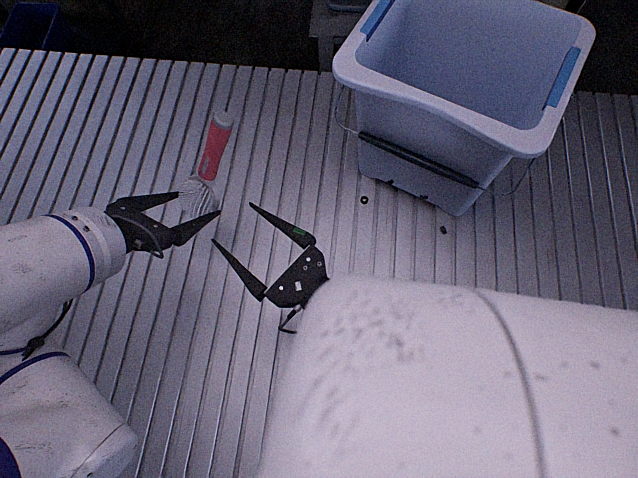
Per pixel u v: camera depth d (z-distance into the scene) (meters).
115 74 1.054
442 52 0.815
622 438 0.063
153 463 0.736
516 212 0.900
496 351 0.075
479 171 0.702
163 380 0.798
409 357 0.072
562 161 0.943
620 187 0.917
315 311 0.087
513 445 0.061
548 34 0.689
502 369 0.071
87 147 0.976
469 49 0.782
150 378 0.788
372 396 0.066
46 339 0.479
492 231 0.898
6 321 0.399
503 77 0.795
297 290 0.601
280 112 1.005
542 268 0.854
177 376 0.788
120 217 0.525
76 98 1.033
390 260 0.866
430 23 0.777
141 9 2.113
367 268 0.859
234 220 0.903
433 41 0.805
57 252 0.440
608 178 0.927
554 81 0.613
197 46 2.195
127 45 2.195
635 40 2.163
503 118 0.874
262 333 0.815
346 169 0.944
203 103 1.017
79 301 0.856
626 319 0.092
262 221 0.901
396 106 0.658
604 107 0.994
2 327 0.400
